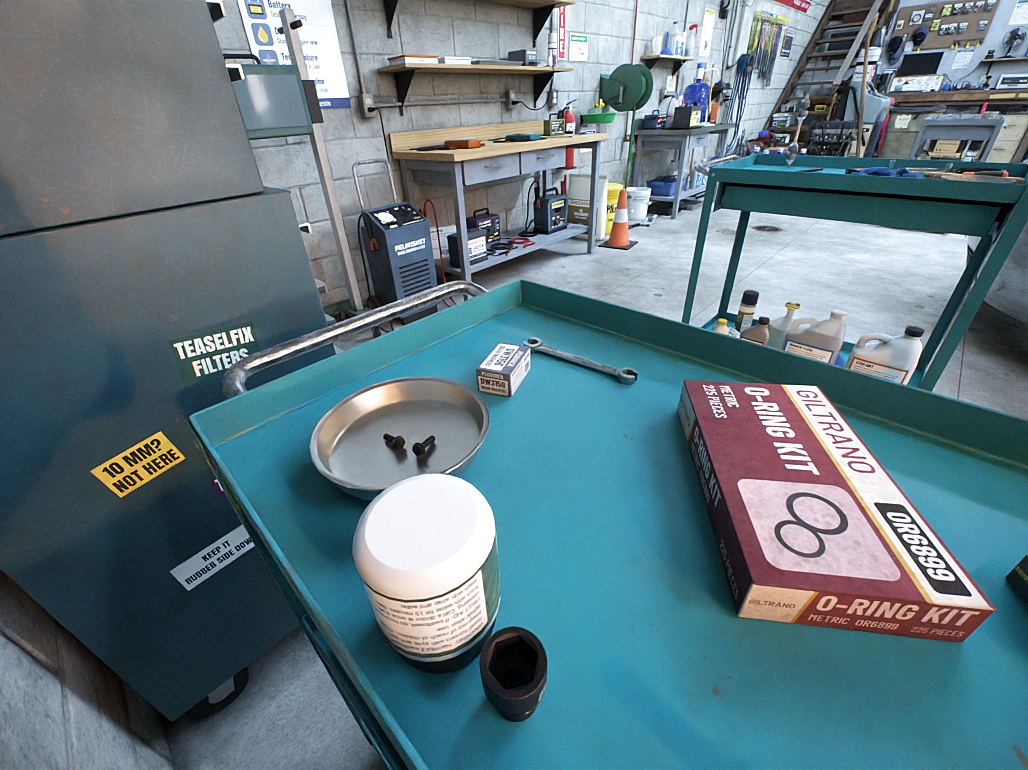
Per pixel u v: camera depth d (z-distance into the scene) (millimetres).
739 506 279
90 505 578
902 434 378
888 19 6781
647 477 352
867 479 292
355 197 2578
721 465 311
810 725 206
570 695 223
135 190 514
